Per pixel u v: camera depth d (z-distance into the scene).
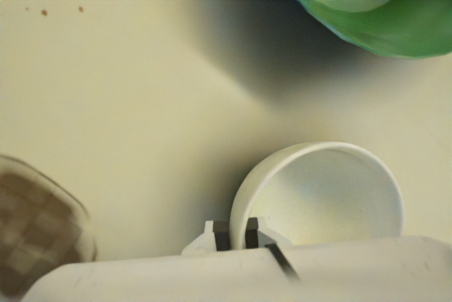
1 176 0.199
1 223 0.203
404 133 0.280
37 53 0.196
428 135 0.288
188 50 0.220
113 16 0.205
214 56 0.226
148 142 0.221
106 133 0.213
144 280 0.133
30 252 0.210
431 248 0.130
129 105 0.215
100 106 0.210
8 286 0.209
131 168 0.221
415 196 0.294
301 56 0.244
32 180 0.204
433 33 0.211
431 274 0.117
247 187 0.180
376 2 0.243
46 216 0.209
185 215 0.236
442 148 0.295
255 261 0.136
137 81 0.214
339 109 0.259
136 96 0.215
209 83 0.227
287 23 0.237
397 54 0.184
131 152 0.219
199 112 0.228
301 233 0.247
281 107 0.245
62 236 0.214
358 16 0.234
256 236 0.180
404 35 0.214
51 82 0.200
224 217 0.245
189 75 0.223
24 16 0.191
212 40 0.224
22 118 0.198
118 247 0.226
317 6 0.215
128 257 0.229
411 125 0.281
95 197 0.217
